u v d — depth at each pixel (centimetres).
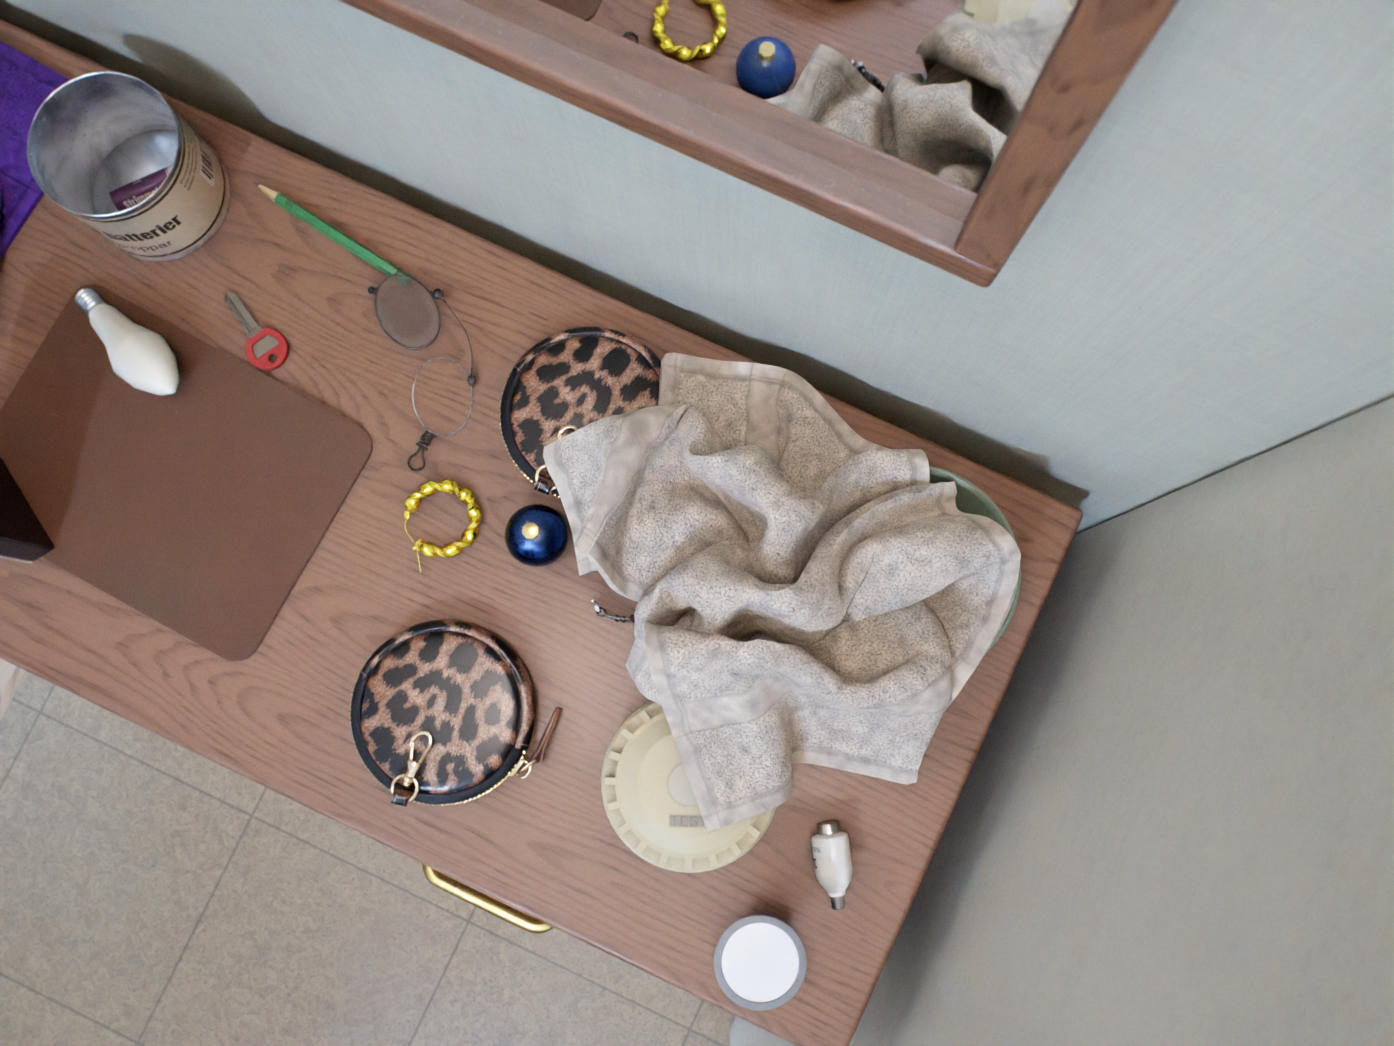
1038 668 80.3
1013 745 77.6
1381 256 38.1
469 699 72.1
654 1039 148.8
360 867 151.4
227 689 74.3
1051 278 50.1
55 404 76.0
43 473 75.6
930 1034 66.6
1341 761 37.6
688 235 64.8
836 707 70.4
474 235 77.6
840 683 66.4
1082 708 66.7
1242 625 50.1
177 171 70.9
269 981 149.9
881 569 69.0
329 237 77.2
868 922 72.5
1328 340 44.6
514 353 76.6
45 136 71.9
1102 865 53.2
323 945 150.4
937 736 73.7
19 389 76.2
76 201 75.1
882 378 73.5
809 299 65.9
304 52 64.4
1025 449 74.3
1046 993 52.7
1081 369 58.0
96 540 75.1
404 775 71.1
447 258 77.3
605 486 68.5
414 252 77.4
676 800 69.5
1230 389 52.6
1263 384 50.6
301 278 77.2
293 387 76.4
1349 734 37.9
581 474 72.1
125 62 82.2
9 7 82.1
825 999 72.0
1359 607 41.0
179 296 77.2
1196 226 41.2
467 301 77.0
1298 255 40.1
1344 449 48.2
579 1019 149.2
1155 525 69.0
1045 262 48.9
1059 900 56.4
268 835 151.9
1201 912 42.1
